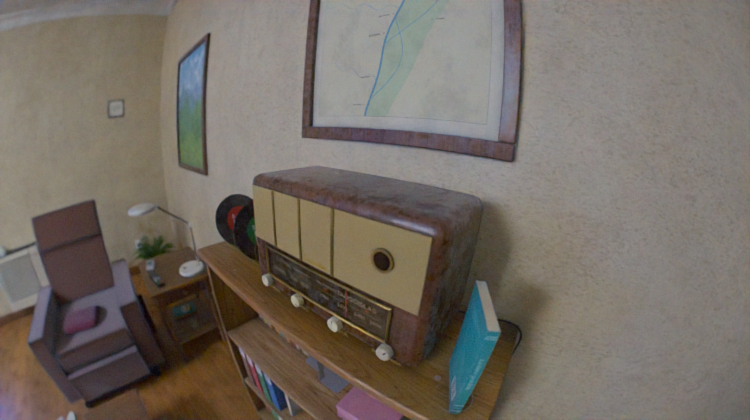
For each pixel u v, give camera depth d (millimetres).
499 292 543
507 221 500
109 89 1498
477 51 432
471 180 527
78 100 1261
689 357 238
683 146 230
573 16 296
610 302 383
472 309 343
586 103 343
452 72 477
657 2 161
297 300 497
